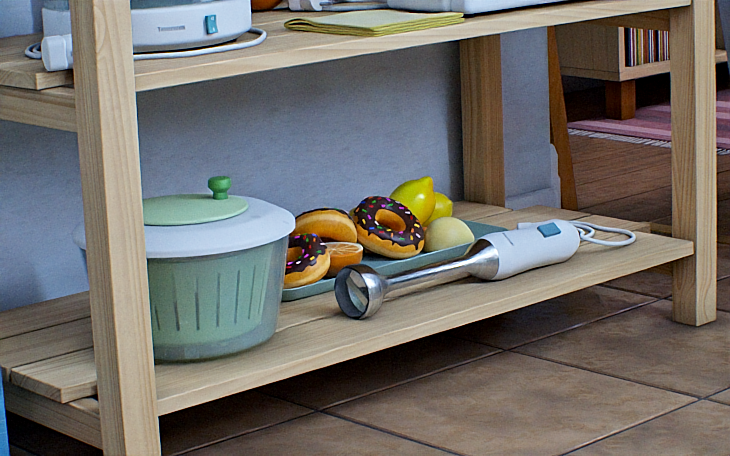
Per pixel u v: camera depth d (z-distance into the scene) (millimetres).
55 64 1910
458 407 2250
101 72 1824
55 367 2061
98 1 1809
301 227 2409
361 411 2251
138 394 1909
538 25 2245
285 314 2242
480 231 2580
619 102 4125
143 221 1884
